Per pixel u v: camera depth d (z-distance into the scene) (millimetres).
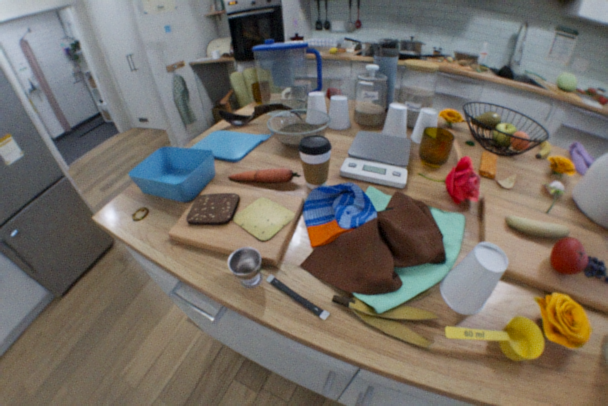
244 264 378
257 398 946
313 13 2088
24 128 914
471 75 1431
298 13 1924
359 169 549
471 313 301
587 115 1143
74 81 3906
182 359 1078
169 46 2142
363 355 285
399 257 367
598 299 255
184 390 966
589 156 549
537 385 214
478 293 277
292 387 977
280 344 479
